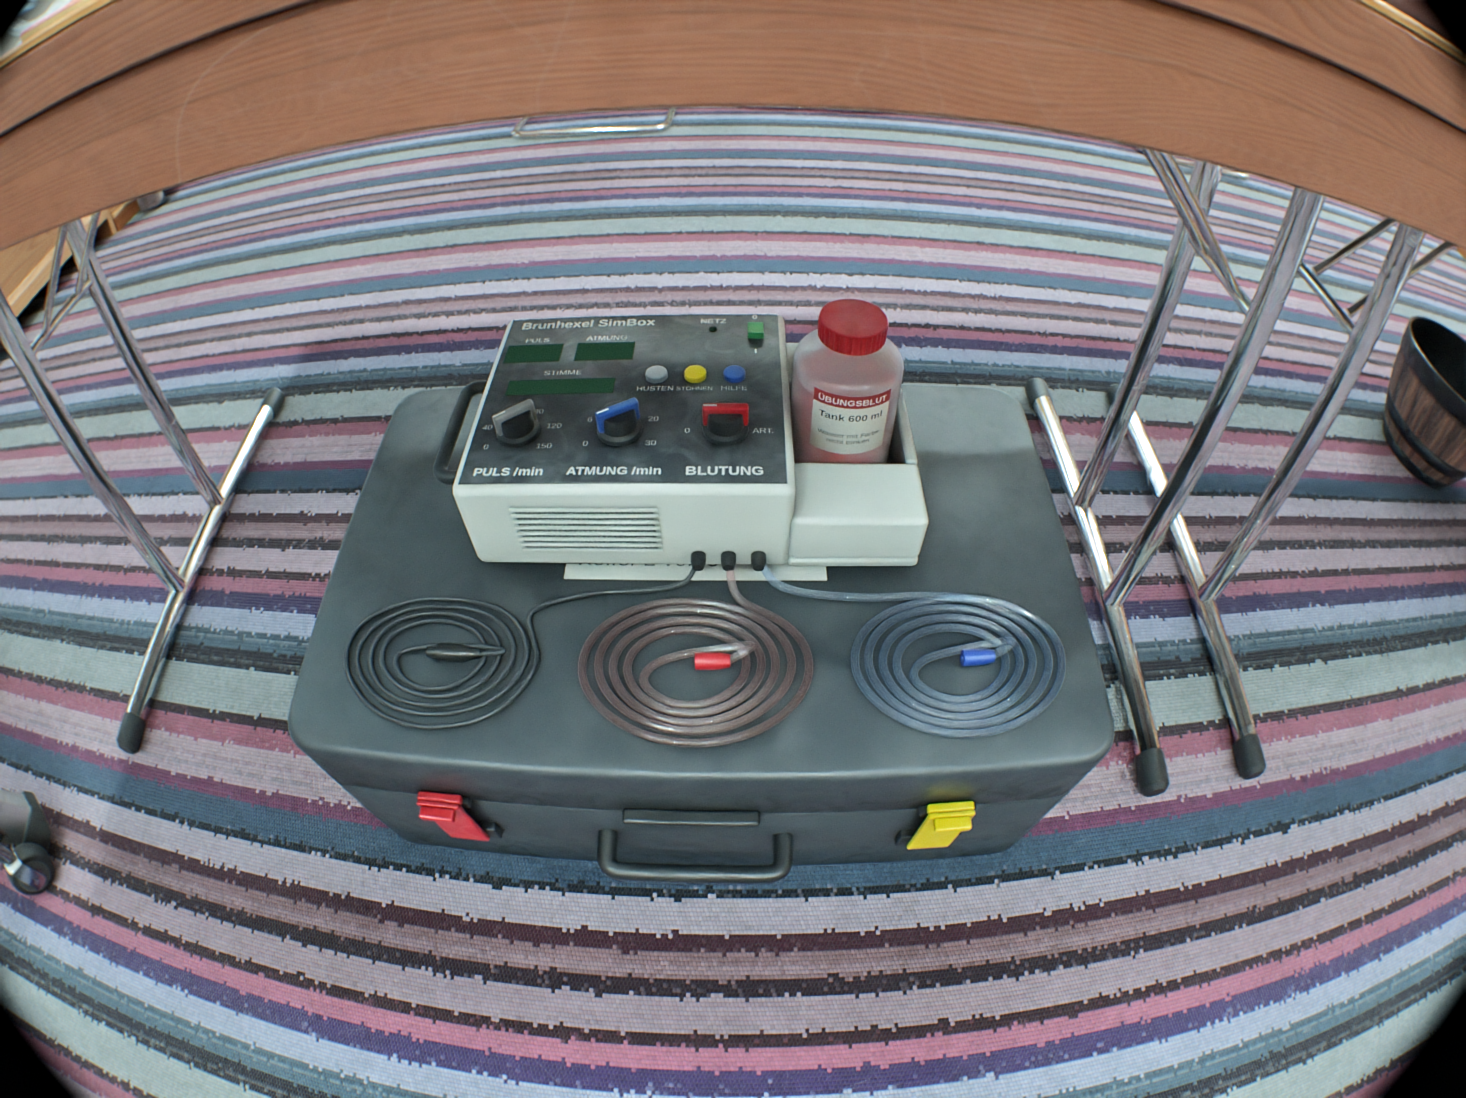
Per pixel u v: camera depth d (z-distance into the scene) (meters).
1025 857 0.680
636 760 0.512
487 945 0.631
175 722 0.760
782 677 0.552
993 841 0.644
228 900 0.629
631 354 0.632
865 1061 0.560
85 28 0.113
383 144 1.828
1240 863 0.645
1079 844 0.684
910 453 0.605
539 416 0.587
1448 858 0.583
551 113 0.160
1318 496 0.978
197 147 0.154
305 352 1.208
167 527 0.958
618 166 1.610
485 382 0.669
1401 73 0.117
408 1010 0.580
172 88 0.138
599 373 0.618
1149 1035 0.541
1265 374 1.167
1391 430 1.033
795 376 0.582
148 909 0.603
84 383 1.216
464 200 1.539
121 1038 0.492
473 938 0.634
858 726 0.526
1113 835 0.686
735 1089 0.546
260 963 0.589
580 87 0.155
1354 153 0.144
